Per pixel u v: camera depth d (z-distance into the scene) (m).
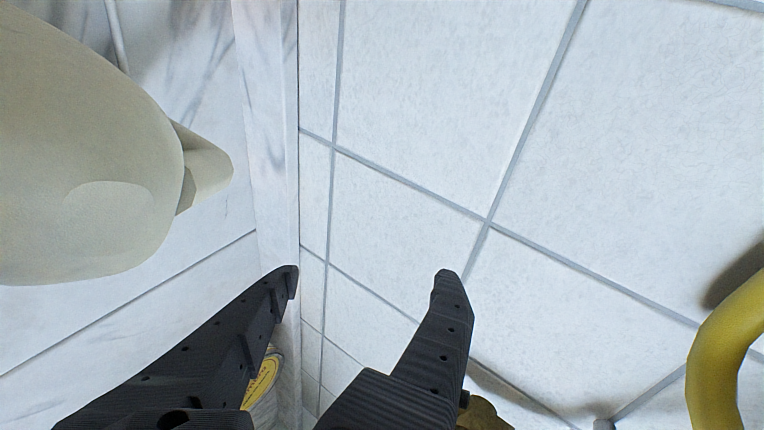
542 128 0.210
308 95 0.310
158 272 0.351
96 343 0.332
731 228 0.179
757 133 0.158
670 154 0.180
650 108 0.176
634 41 0.168
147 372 0.077
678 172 0.181
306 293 0.483
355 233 0.360
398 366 0.078
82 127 0.092
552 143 0.211
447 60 0.224
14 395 0.291
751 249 0.178
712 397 0.176
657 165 0.185
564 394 0.296
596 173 0.204
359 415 0.054
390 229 0.327
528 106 0.209
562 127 0.203
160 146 0.111
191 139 0.201
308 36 0.279
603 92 0.184
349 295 0.422
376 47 0.249
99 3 0.220
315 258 0.428
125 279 0.325
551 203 0.228
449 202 0.276
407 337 0.392
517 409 0.340
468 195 0.261
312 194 0.372
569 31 0.182
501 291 0.285
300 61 0.297
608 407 0.276
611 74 0.179
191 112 0.302
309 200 0.380
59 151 0.088
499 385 0.340
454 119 0.240
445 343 0.085
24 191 0.085
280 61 0.282
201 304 0.424
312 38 0.278
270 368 0.523
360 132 0.294
